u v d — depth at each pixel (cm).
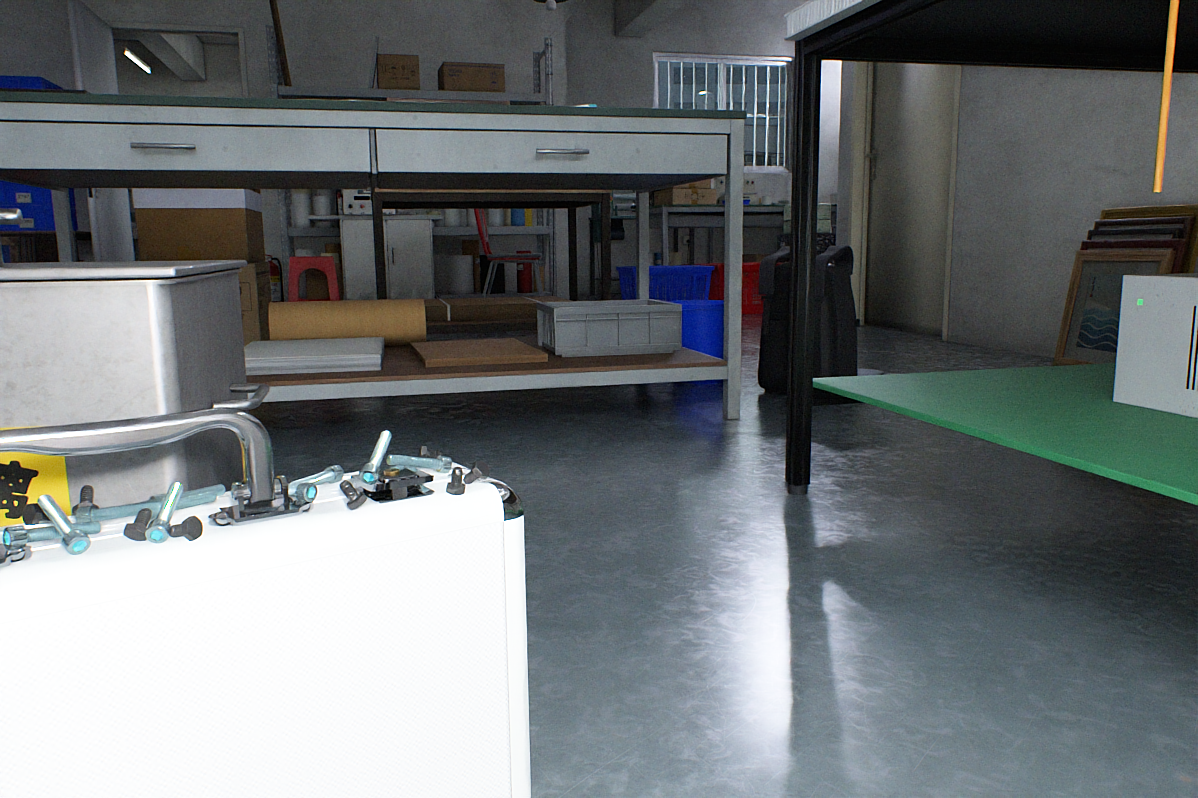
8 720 37.3
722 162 253.6
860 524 165.6
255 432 43.6
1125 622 122.1
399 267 624.6
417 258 626.5
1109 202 361.3
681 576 140.7
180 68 1121.8
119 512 43.0
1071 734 94.6
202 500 46.1
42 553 39.9
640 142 247.2
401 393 242.1
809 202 176.6
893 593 133.0
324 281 656.8
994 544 153.9
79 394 67.8
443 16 760.3
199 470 76.4
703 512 174.2
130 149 218.2
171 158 220.6
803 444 184.4
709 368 261.8
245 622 42.3
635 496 185.9
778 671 109.2
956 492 186.0
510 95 694.0
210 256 417.9
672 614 126.3
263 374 247.1
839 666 110.3
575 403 296.5
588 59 926.5
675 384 334.2
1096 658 111.7
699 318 329.1
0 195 631.7
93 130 215.8
